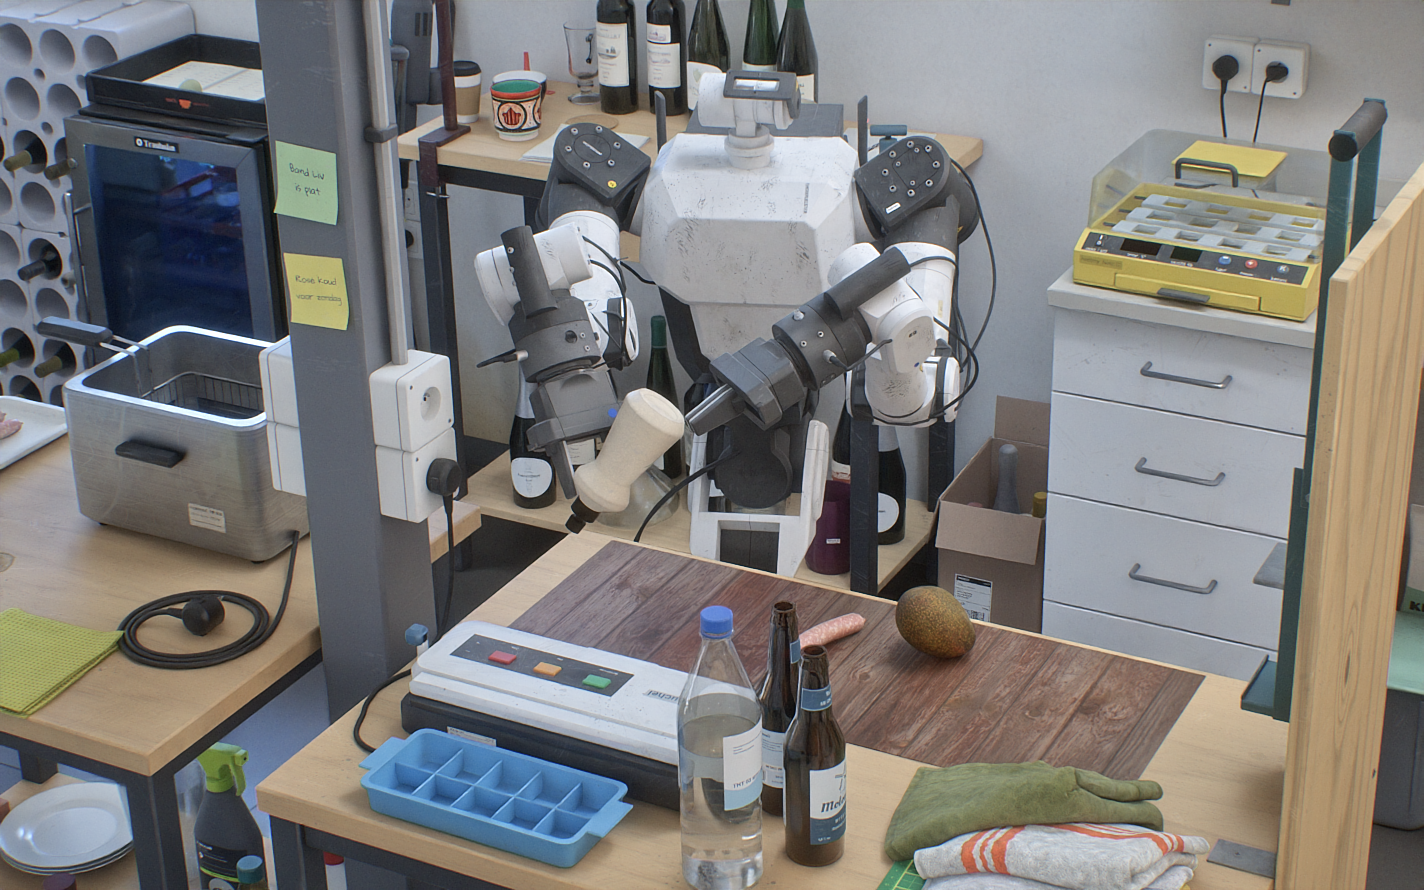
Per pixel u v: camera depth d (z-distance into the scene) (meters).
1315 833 2.354
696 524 3.190
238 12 5.106
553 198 3.059
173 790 2.663
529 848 2.362
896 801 2.452
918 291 2.965
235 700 2.685
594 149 3.063
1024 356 4.538
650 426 2.568
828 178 2.990
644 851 2.381
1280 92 4.059
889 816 2.428
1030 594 4.326
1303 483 2.282
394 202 2.540
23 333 5.546
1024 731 2.565
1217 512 3.812
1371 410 2.224
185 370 3.149
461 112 4.529
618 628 2.783
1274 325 3.625
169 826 2.669
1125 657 2.701
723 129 3.139
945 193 3.000
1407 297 2.281
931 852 2.272
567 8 4.717
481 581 4.798
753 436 3.177
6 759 4.236
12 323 5.447
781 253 3.001
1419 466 4.252
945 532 4.328
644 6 4.633
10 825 3.464
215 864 3.228
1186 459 3.802
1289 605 2.346
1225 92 4.089
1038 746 2.538
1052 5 4.242
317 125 2.481
